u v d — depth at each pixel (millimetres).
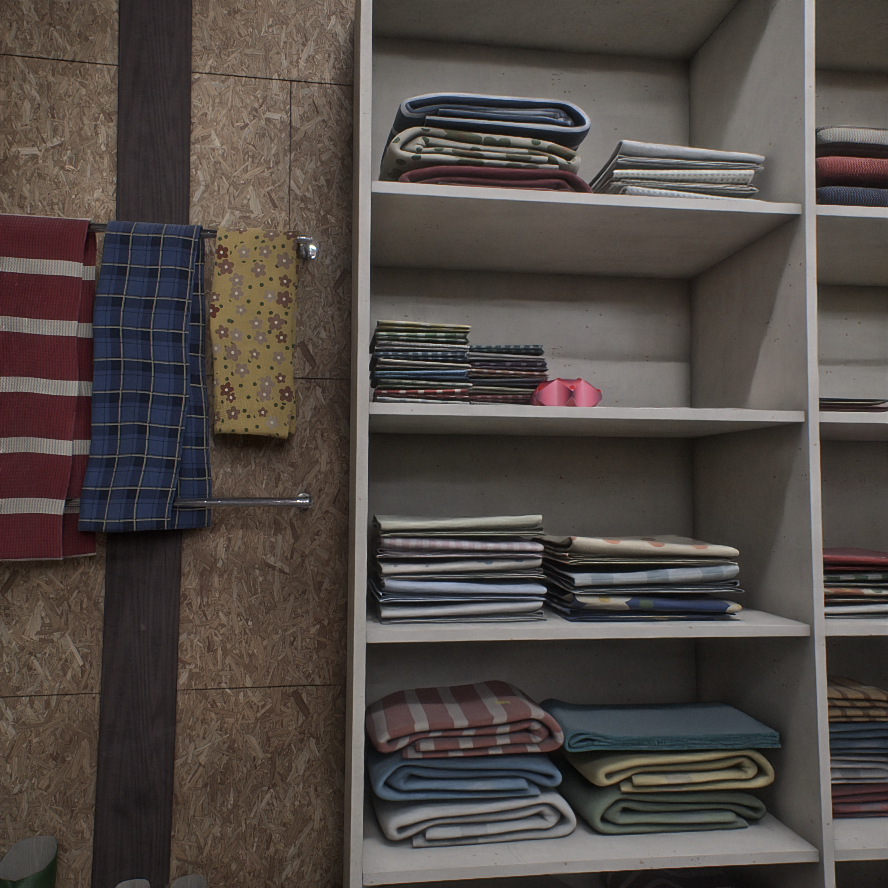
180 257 1522
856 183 1422
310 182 1676
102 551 1576
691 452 1742
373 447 1647
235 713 1592
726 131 1616
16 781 1532
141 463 1484
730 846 1295
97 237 1611
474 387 1486
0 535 1456
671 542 1524
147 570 1580
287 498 1542
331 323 1665
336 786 1611
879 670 1770
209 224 1643
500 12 1615
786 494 1381
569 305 1724
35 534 1455
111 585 1569
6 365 1473
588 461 1709
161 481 1497
